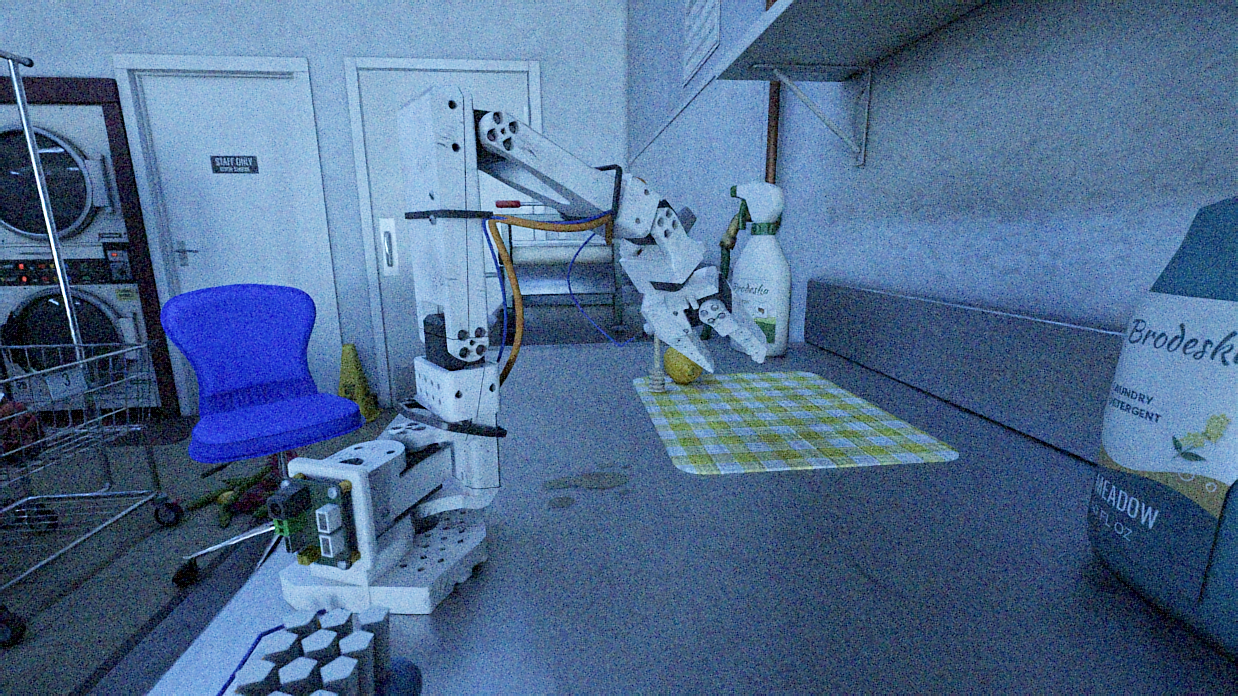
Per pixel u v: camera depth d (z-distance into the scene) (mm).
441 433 304
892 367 673
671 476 410
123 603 1608
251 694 131
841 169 820
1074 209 451
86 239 3041
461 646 242
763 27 601
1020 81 500
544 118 3171
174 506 2020
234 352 1759
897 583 282
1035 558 302
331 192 3138
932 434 490
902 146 673
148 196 3033
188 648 243
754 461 431
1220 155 351
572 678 224
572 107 3174
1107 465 282
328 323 3280
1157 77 386
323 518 235
